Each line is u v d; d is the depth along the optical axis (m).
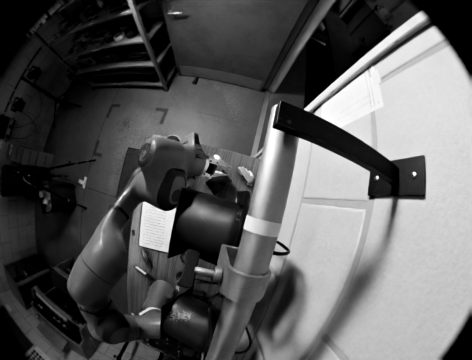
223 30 0.910
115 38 0.710
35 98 0.793
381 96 0.165
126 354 1.114
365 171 0.211
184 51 1.215
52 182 1.079
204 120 1.710
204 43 1.093
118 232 0.336
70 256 1.488
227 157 0.843
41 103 0.904
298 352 0.205
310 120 0.122
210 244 0.272
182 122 1.683
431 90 0.064
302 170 0.446
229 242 0.263
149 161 0.318
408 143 0.125
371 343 0.093
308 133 0.122
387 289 0.117
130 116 1.604
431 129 0.083
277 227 0.134
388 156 0.164
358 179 0.225
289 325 0.278
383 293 0.120
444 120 0.058
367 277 0.157
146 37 0.764
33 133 1.035
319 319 0.208
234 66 1.399
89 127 1.526
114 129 1.581
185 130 1.688
